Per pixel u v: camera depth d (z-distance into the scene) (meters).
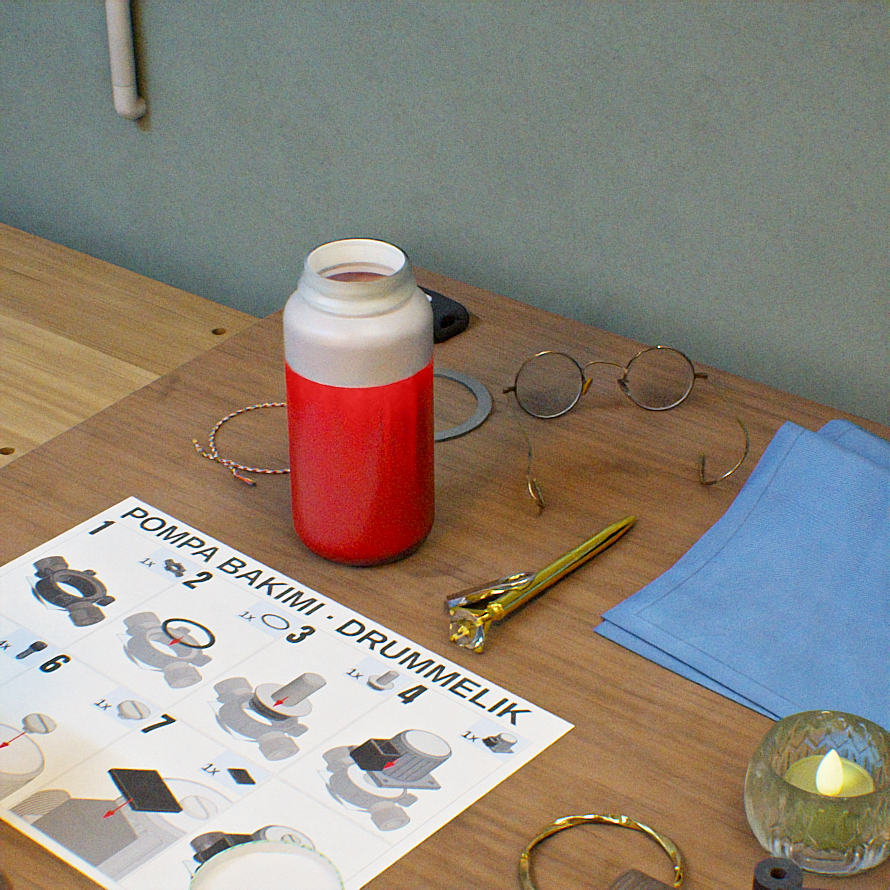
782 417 1.261
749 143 1.251
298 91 1.447
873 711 1.029
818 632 1.075
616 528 1.151
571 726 1.025
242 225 1.533
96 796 0.985
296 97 1.451
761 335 1.302
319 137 1.453
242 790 0.988
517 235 1.384
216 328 1.504
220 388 1.293
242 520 1.174
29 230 1.678
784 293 1.279
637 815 0.973
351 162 1.445
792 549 1.112
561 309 1.388
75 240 1.650
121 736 1.020
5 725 1.028
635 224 1.324
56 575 1.131
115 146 1.579
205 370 1.311
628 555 1.144
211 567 1.136
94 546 1.153
